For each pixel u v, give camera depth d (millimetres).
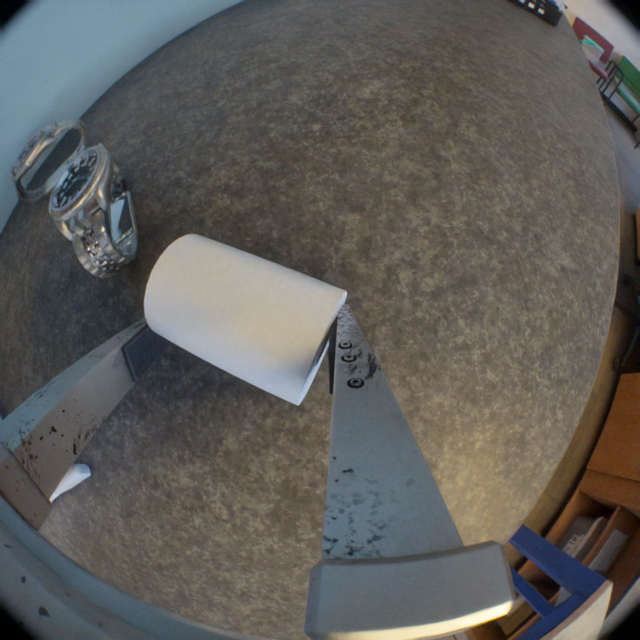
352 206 131
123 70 176
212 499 110
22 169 109
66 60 107
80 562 99
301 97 148
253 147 141
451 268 123
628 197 1087
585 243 122
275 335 81
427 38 164
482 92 147
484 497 103
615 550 394
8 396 123
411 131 139
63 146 164
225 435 115
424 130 139
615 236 122
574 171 132
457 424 111
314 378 118
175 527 107
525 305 118
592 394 909
